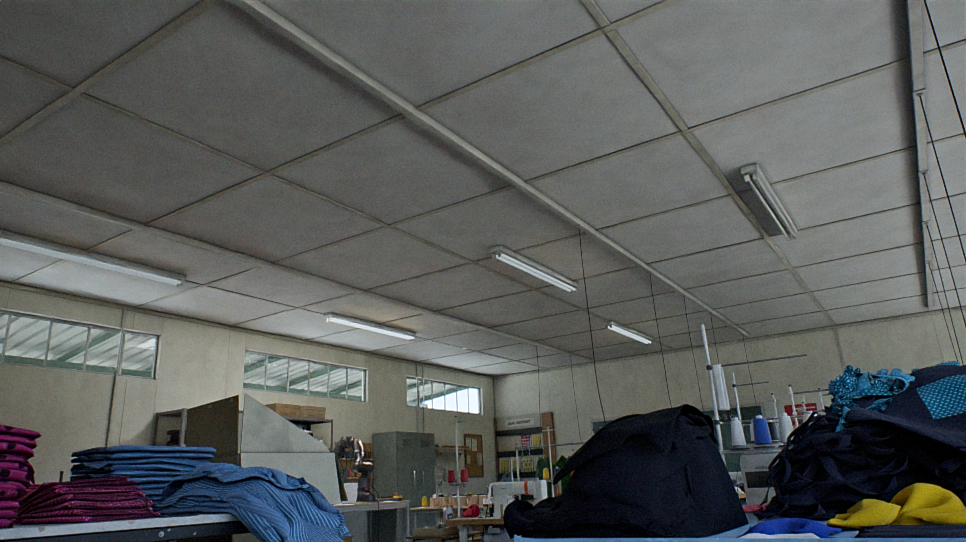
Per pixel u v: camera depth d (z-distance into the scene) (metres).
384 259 6.033
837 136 4.205
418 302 7.477
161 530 1.786
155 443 6.974
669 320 8.933
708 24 3.100
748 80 3.558
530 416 12.160
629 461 1.241
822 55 3.374
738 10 3.016
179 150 3.983
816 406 9.630
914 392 1.645
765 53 3.336
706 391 10.542
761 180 4.681
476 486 11.634
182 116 3.632
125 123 3.672
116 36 2.985
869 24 3.156
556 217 5.271
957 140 4.335
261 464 2.596
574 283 6.977
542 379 12.221
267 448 2.655
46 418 6.183
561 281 6.806
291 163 4.186
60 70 3.199
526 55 3.259
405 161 4.252
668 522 1.139
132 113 3.581
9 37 2.958
